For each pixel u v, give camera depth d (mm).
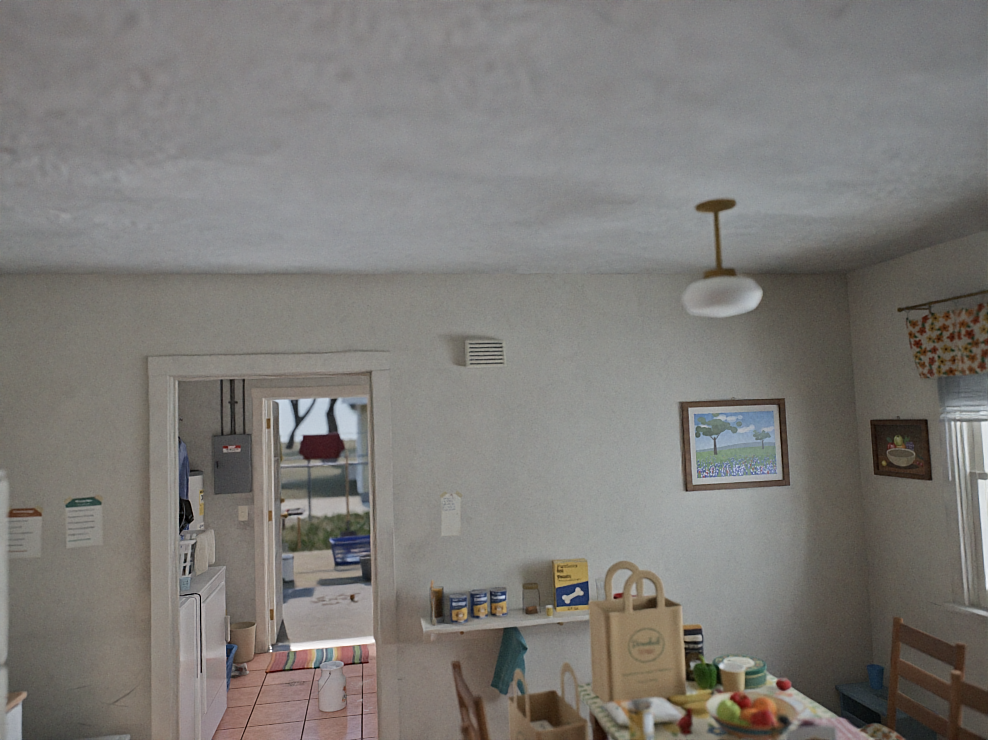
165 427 3020
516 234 2639
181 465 4957
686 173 2018
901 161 1999
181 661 3530
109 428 2997
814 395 3581
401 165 1875
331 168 1875
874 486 3500
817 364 3596
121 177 1887
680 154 1881
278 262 2951
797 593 3490
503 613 3127
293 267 3041
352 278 3218
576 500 3328
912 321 2979
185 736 3569
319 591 7680
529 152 1828
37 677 2885
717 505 3449
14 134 1600
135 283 3055
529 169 1948
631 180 2073
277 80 1388
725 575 3431
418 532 3191
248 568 5712
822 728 2016
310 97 1472
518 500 3280
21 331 2964
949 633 3069
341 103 1503
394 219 2382
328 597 7399
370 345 3211
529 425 3314
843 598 3531
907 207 2468
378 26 1210
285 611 6906
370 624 6353
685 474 3424
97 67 1312
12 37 1209
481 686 3192
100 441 2987
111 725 2920
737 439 3486
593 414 3372
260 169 1869
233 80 1387
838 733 2253
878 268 3435
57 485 2947
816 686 3474
